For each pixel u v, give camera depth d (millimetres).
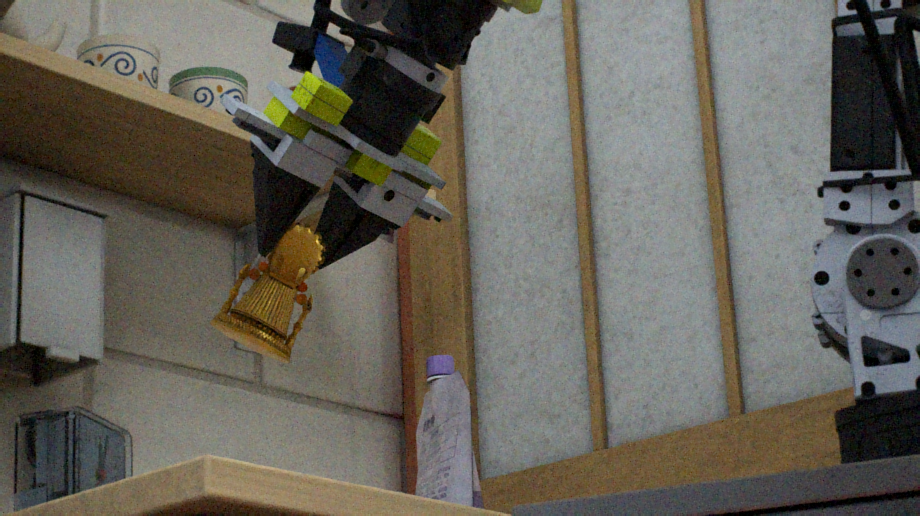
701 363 1716
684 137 1786
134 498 1050
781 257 1683
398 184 1296
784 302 1670
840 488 887
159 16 1872
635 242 1798
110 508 1062
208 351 1806
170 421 1749
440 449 1606
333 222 1305
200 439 1770
